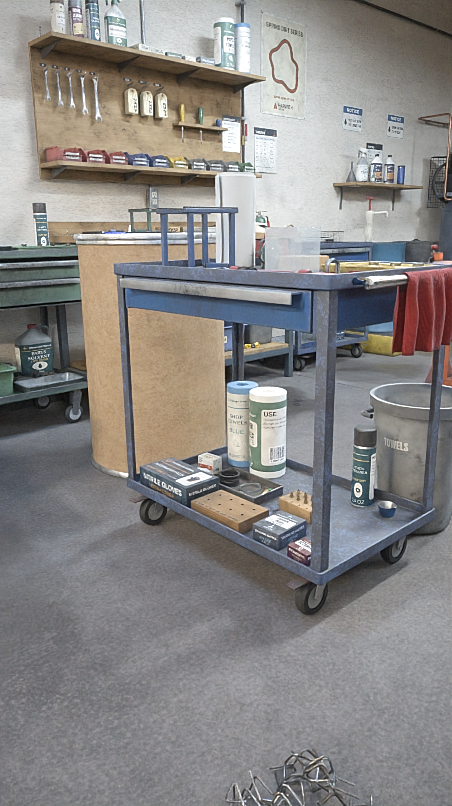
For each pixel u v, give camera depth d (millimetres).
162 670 1332
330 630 1457
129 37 3363
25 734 1166
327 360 1281
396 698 1244
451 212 5236
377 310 1424
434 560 1758
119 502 2163
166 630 1465
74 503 2159
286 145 4302
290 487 1948
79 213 3361
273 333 4573
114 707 1230
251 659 1362
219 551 1823
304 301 1293
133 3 3341
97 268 2206
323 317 1265
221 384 2462
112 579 1683
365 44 4653
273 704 1232
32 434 2906
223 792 1041
